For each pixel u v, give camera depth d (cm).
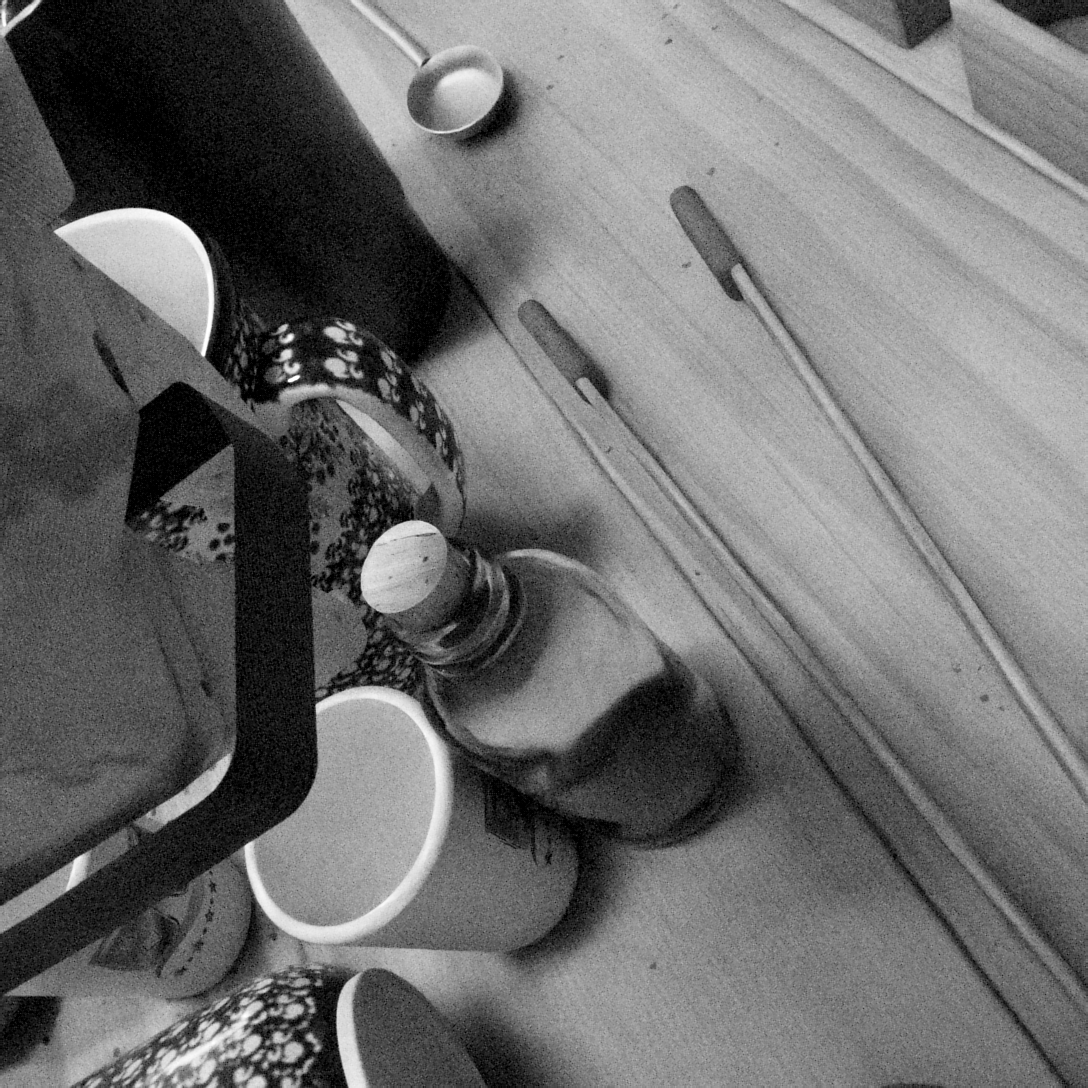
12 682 5.7
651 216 32.5
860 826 22.5
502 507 30.3
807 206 30.1
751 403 28.1
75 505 6.6
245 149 26.9
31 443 6.3
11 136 8.1
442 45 41.1
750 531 26.6
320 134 28.5
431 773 24.6
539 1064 23.4
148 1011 28.4
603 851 24.8
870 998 21.1
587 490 29.3
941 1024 20.4
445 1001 24.9
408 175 38.6
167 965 25.9
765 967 22.2
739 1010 22.1
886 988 21.1
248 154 27.0
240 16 25.7
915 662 23.5
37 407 6.3
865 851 22.3
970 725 22.4
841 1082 20.7
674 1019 22.5
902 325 27.1
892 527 25.0
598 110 35.6
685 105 33.9
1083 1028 19.4
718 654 25.6
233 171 27.0
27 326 6.3
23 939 7.5
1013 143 28.0
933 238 27.8
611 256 32.6
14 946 7.6
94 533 6.8
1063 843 20.8
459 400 32.8
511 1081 23.5
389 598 17.1
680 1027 22.4
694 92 34.0
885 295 27.7
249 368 20.9
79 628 6.4
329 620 12.0
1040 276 26.0
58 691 5.9
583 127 35.6
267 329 22.9
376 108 41.3
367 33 43.8
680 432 28.7
